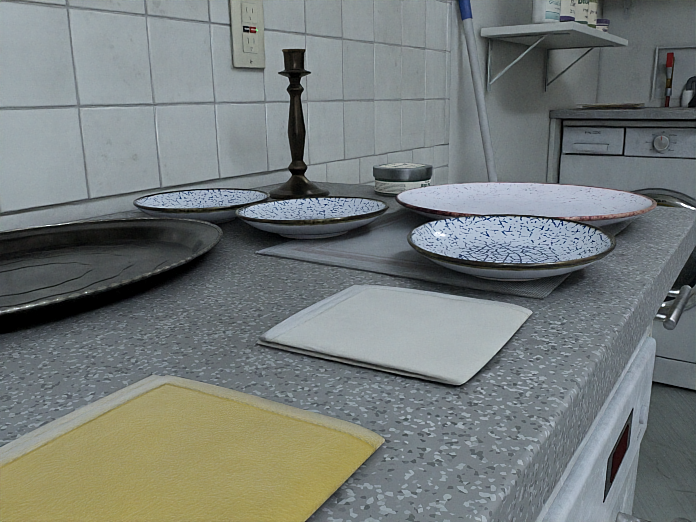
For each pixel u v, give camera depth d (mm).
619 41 1943
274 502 204
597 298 424
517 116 1985
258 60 967
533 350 339
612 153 2222
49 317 400
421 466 234
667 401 2196
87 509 203
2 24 655
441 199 754
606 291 439
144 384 296
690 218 692
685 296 685
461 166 1677
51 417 275
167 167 859
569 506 348
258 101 992
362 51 1213
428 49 1436
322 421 255
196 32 871
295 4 1034
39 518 199
